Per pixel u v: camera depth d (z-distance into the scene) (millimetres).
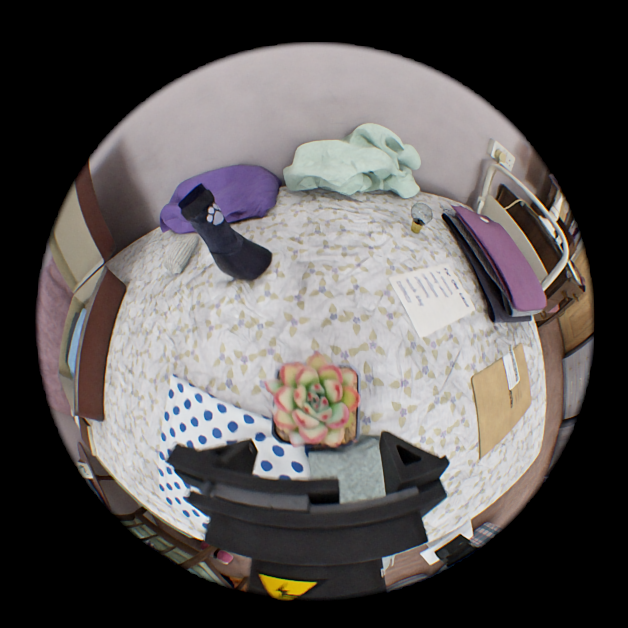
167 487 137
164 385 222
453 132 193
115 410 190
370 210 354
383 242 308
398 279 272
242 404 213
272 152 353
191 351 244
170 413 201
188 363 236
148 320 274
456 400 192
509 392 172
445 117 152
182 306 280
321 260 295
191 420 199
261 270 270
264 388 220
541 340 672
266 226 345
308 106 219
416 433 183
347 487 106
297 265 293
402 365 221
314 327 249
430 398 199
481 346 219
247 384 223
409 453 82
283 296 271
